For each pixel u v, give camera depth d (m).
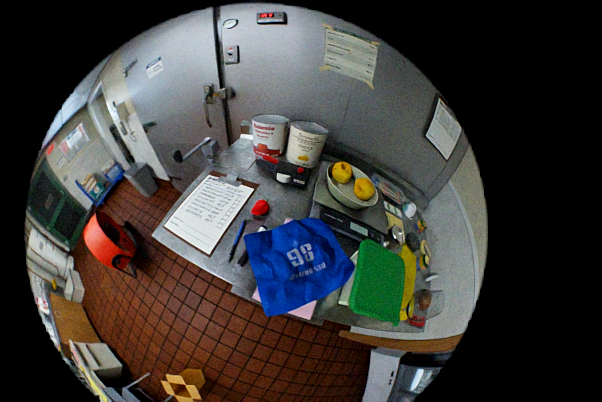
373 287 0.238
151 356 0.787
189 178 1.360
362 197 0.378
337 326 0.972
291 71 0.321
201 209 0.464
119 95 0.438
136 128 0.895
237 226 0.435
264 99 0.502
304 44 0.161
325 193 0.425
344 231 0.376
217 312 1.081
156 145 1.041
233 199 0.480
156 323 0.983
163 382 0.468
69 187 0.903
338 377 0.689
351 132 0.464
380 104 0.256
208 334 0.981
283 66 0.307
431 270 0.314
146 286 1.155
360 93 0.273
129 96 0.491
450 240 0.205
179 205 0.478
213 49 0.233
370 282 0.244
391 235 0.360
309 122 0.477
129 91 0.435
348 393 0.530
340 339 0.905
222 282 1.208
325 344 0.902
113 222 1.117
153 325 0.968
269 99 0.494
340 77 0.255
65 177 0.707
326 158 0.610
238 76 0.405
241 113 0.615
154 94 0.504
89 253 1.292
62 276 0.709
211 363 0.843
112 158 1.776
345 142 0.526
